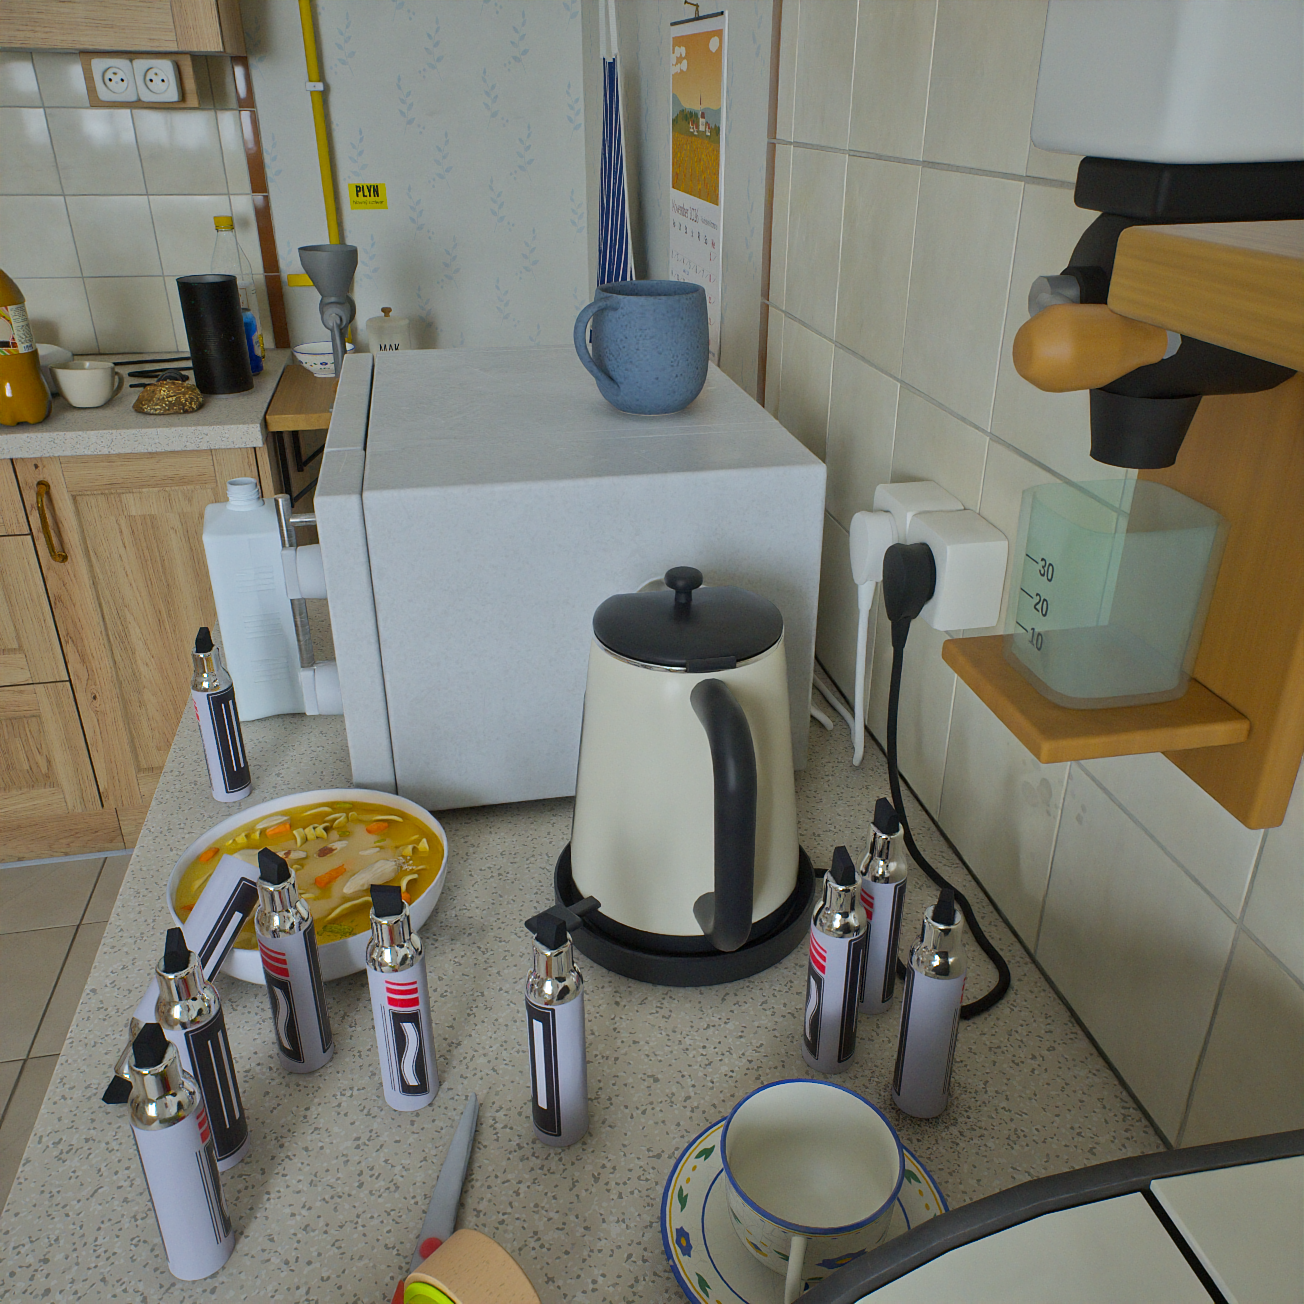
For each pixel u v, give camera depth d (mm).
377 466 809
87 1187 597
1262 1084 541
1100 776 652
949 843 887
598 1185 596
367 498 760
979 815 809
